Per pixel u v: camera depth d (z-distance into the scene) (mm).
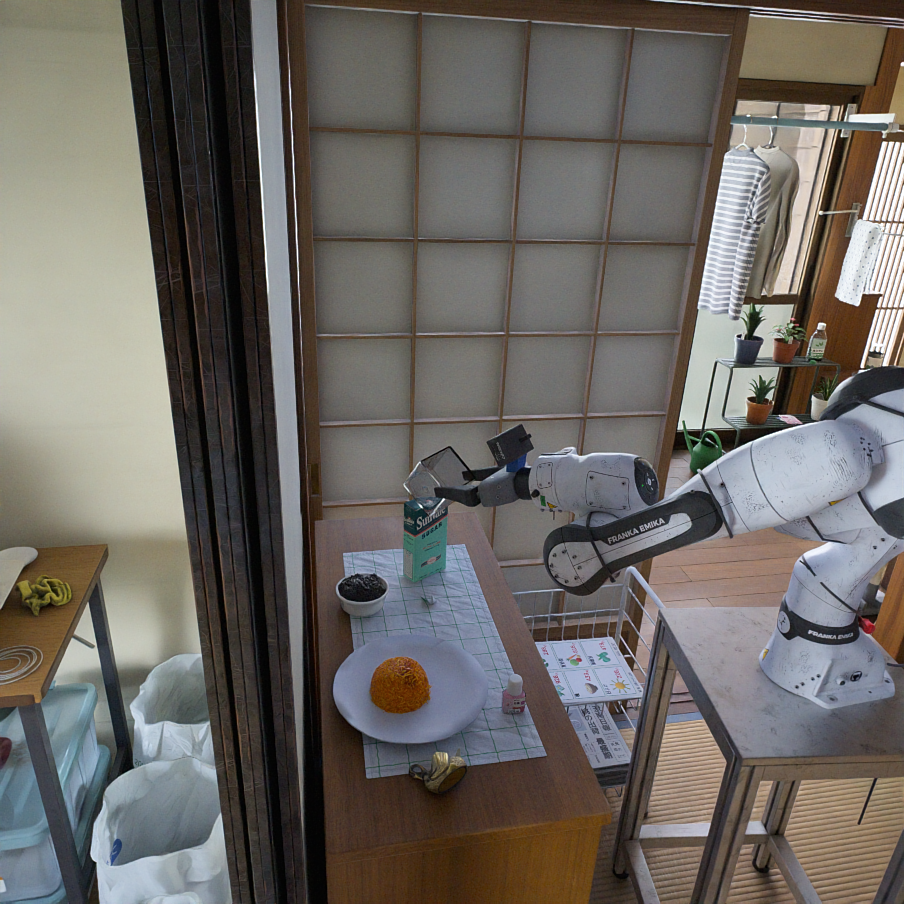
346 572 1527
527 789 1036
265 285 574
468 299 1653
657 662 1479
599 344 1759
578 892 1076
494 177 1555
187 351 580
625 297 1722
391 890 996
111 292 1471
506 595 1474
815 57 3482
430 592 1472
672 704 2301
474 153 1528
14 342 1475
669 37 1508
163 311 565
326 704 1174
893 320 5904
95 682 1835
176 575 1756
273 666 724
